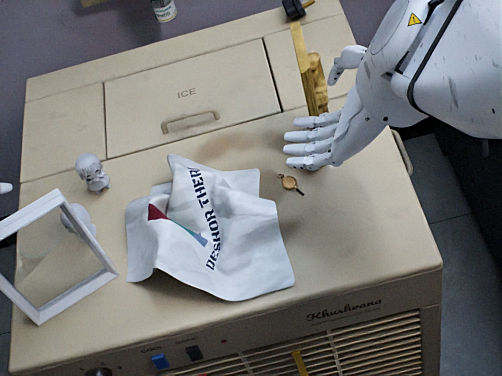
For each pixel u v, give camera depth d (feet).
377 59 1.902
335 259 2.684
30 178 3.314
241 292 2.670
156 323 2.690
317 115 2.725
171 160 2.919
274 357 3.061
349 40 3.396
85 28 4.060
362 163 2.932
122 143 3.322
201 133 3.257
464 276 4.508
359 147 2.287
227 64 3.492
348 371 3.291
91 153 3.323
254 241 2.718
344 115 2.347
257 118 3.238
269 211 2.663
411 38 1.810
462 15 1.565
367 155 2.951
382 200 2.799
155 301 2.750
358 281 2.609
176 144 3.236
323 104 2.779
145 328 2.687
